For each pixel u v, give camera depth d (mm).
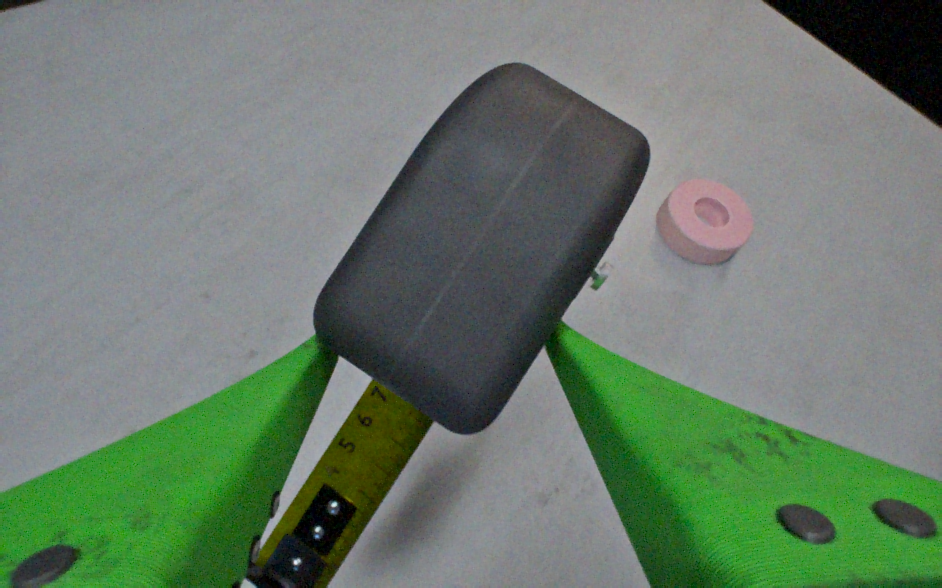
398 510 290
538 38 509
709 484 52
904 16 1979
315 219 379
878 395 356
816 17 1912
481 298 87
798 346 369
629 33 528
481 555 284
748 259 402
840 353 370
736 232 382
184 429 67
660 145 454
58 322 322
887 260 416
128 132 400
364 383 323
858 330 381
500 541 288
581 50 507
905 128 500
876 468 53
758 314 379
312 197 388
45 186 369
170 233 361
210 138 405
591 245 88
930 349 379
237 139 408
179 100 421
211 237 362
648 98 482
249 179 390
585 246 88
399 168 410
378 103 443
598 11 541
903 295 401
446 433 314
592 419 79
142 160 388
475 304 87
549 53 499
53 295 330
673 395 72
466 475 303
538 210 88
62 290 332
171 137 402
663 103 481
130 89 421
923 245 428
